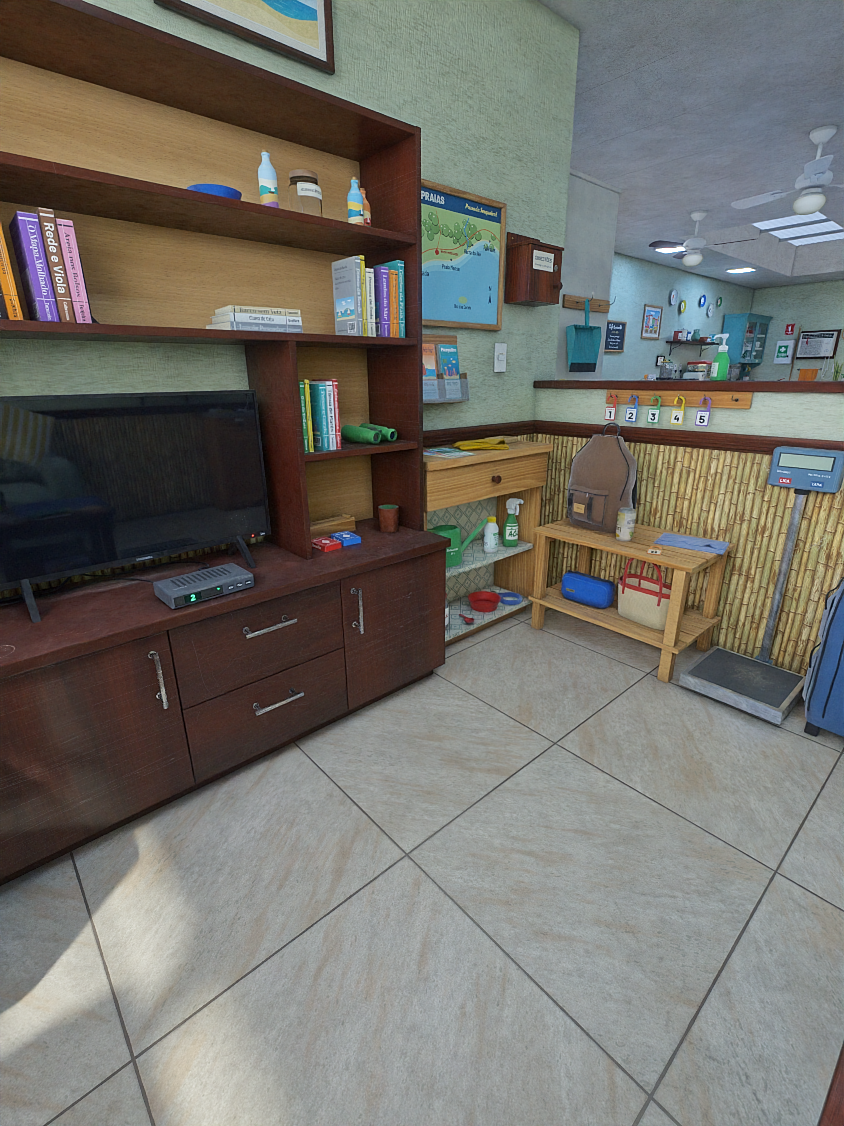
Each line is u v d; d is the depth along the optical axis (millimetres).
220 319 1384
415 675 1860
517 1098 837
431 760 1570
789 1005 956
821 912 1120
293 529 1605
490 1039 911
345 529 1857
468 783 1481
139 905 1148
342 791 1456
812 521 1845
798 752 1589
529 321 2425
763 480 1929
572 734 1677
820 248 7699
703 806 1395
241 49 1417
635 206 4551
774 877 1198
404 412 1779
